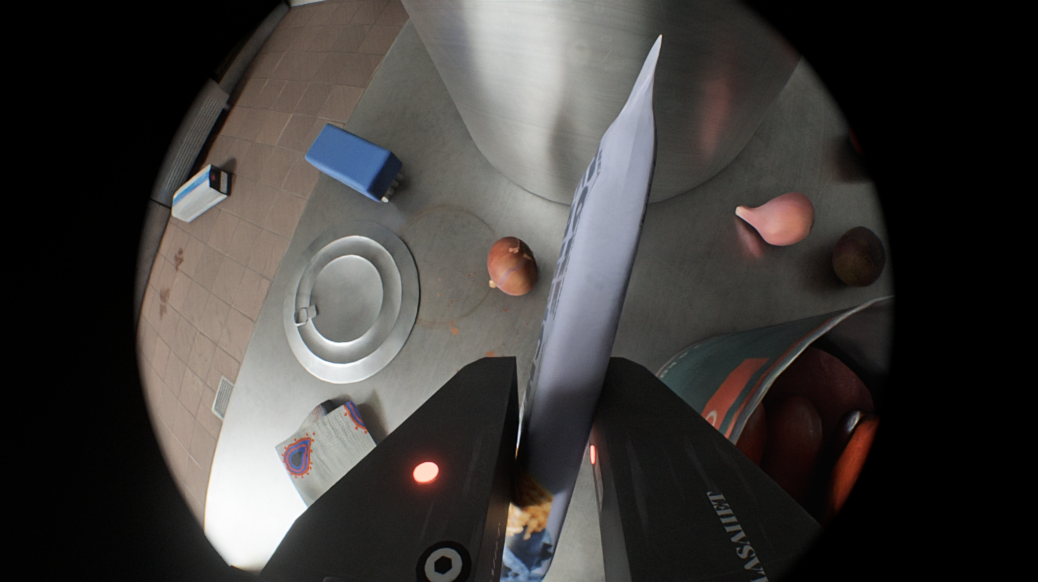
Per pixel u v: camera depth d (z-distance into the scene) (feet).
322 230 1.046
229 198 5.265
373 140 1.062
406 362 0.916
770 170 0.797
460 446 0.223
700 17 0.332
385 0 5.304
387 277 0.963
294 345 0.995
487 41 0.443
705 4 0.312
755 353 0.390
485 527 0.169
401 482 0.197
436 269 0.941
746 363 0.388
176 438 4.787
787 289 0.749
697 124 0.538
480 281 0.909
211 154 5.643
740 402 0.331
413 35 1.111
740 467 0.188
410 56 1.094
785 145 0.798
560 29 0.380
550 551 0.262
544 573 0.266
